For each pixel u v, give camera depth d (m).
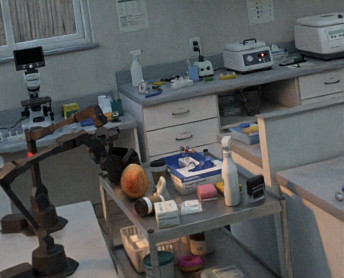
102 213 5.283
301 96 5.015
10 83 5.005
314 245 2.719
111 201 5.296
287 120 2.919
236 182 2.726
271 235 3.003
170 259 2.923
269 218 2.994
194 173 2.942
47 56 5.066
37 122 4.704
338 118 2.990
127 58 5.243
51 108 4.763
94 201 5.234
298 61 5.209
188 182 2.916
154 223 2.656
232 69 5.167
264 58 5.058
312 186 2.702
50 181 5.123
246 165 3.278
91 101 5.168
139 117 4.780
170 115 4.734
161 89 4.813
